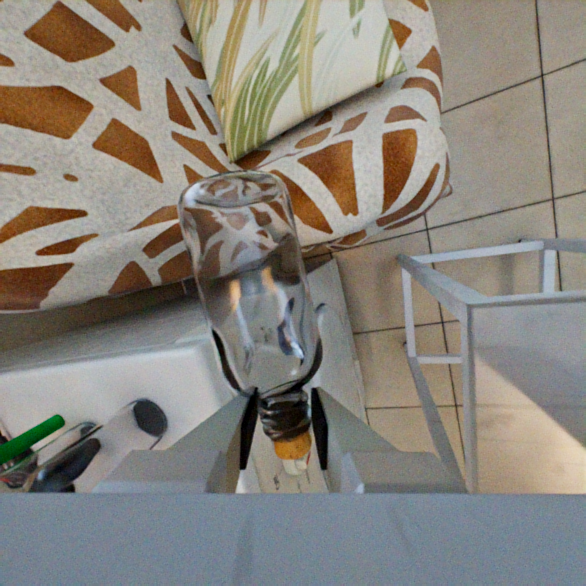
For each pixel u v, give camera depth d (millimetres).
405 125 371
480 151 790
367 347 1035
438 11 747
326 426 77
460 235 855
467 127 787
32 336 614
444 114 796
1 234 303
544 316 225
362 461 51
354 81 428
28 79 325
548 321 225
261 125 485
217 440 63
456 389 969
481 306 239
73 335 484
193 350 178
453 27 746
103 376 209
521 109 741
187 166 490
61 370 226
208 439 63
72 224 348
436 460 52
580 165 731
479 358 248
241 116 489
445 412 1000
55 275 350
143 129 437
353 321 1029
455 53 757
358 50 407
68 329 686
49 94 340
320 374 437
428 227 878
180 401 189
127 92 422
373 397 1076
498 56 731
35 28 336
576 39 679
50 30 348
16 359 347
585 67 685
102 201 375
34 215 320
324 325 530
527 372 238
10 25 317
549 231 784
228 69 479
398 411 1057
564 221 768
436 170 374
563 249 621
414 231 893
